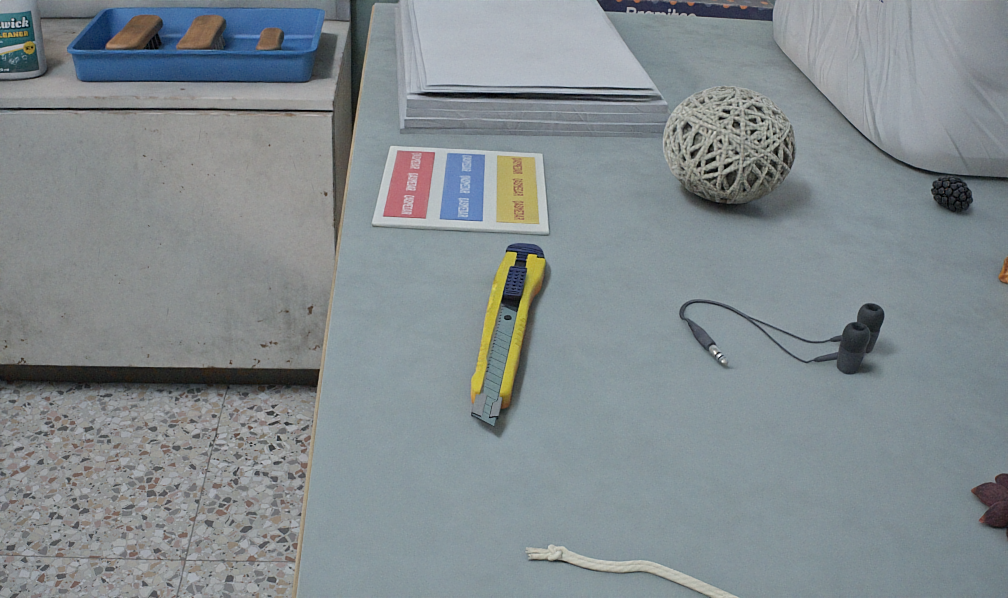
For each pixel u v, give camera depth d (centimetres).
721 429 39.8
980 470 38.4
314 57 147.9
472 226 52.5
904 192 60.6
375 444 37.8
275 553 136.8
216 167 142.0
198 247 148.3
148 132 138.4
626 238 53.0
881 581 33.2
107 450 152.0
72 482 145.3
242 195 144.5
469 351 43.4
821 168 62.7
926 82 60.5
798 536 34.9
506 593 32.0
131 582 130.1
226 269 150.5
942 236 55.8
